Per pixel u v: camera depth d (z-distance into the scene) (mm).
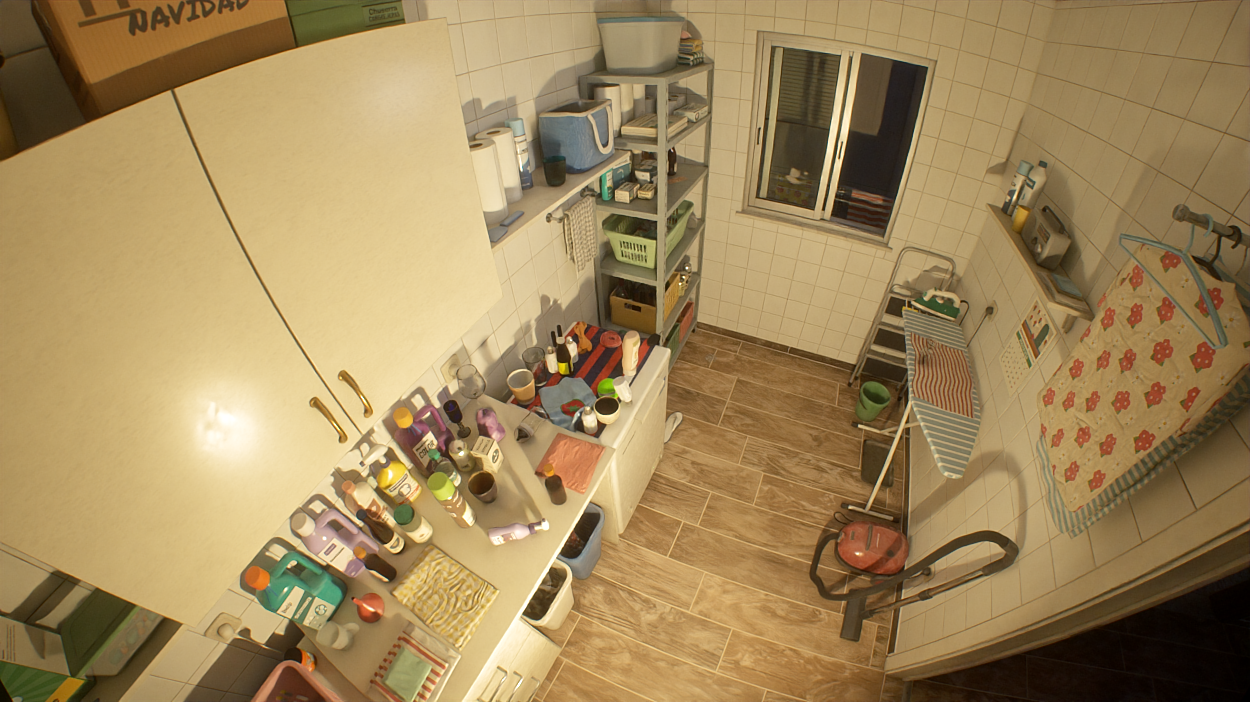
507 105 1265
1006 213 1336
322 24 501
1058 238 938
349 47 491
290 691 659
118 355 307
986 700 1105
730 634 1568
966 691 1163
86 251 254
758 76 1913
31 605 284
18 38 202
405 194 699
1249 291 319
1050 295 908
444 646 853
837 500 2031
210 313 420
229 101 364
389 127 617
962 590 1100
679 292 2590
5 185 166
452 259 864
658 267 1998
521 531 1083
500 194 1134
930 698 1186
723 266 2726
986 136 1509
